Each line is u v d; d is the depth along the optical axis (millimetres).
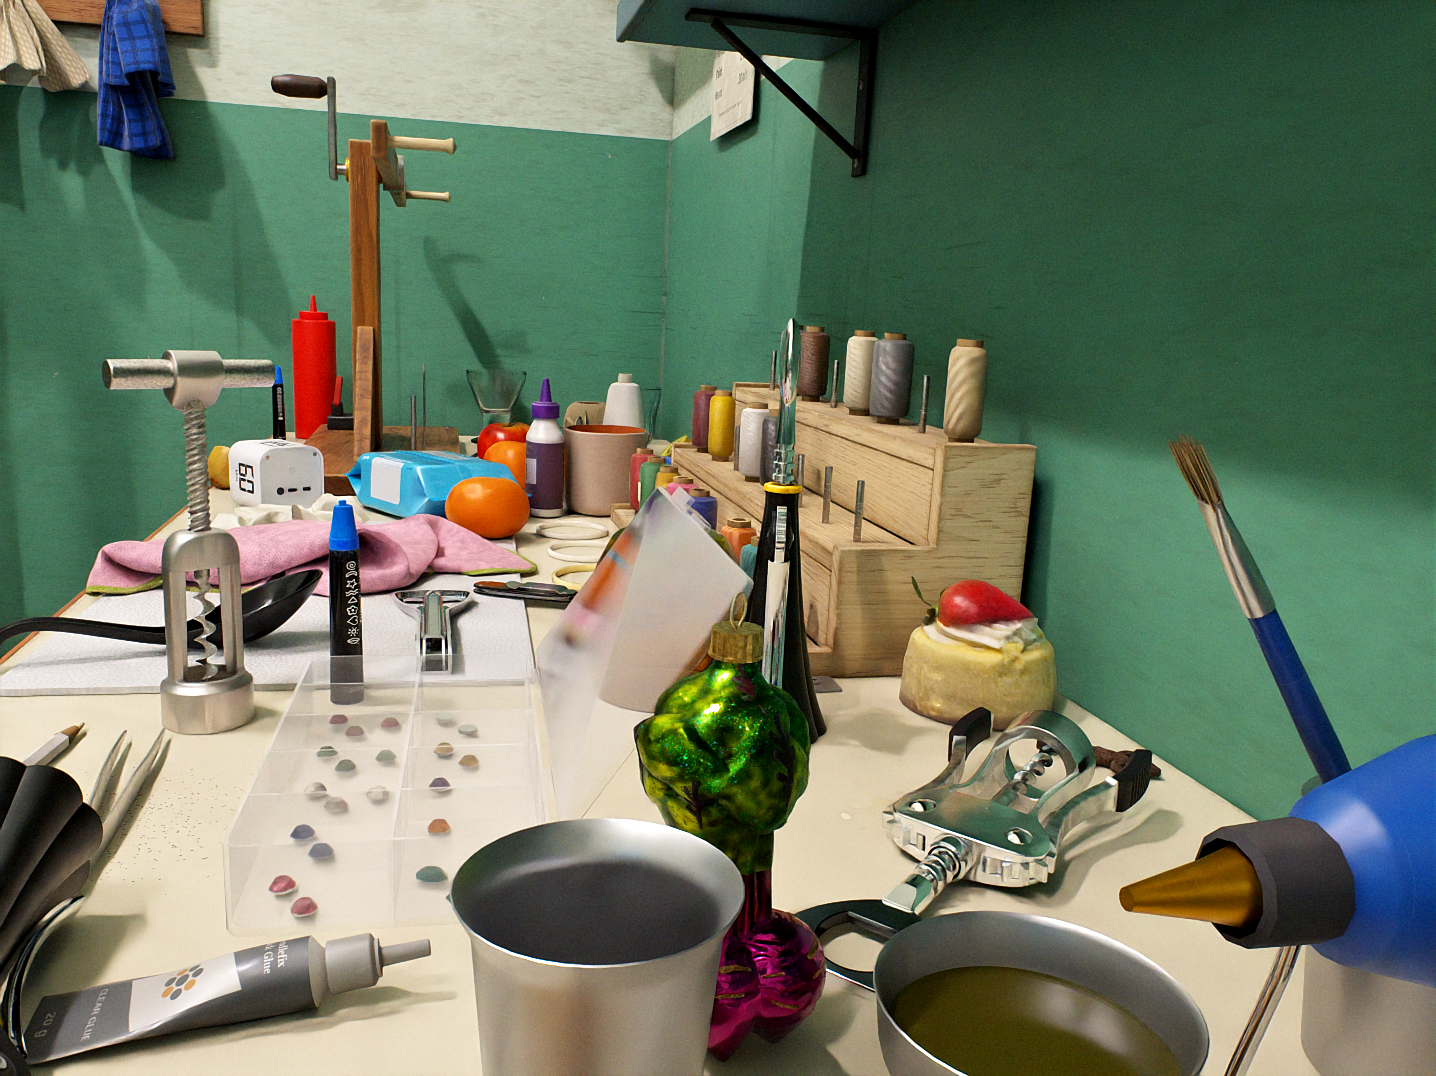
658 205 1683
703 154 1468
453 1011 318
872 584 618
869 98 893
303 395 1495
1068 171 615
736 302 1306
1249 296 477
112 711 526
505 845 256
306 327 1476
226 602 519
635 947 267
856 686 614
